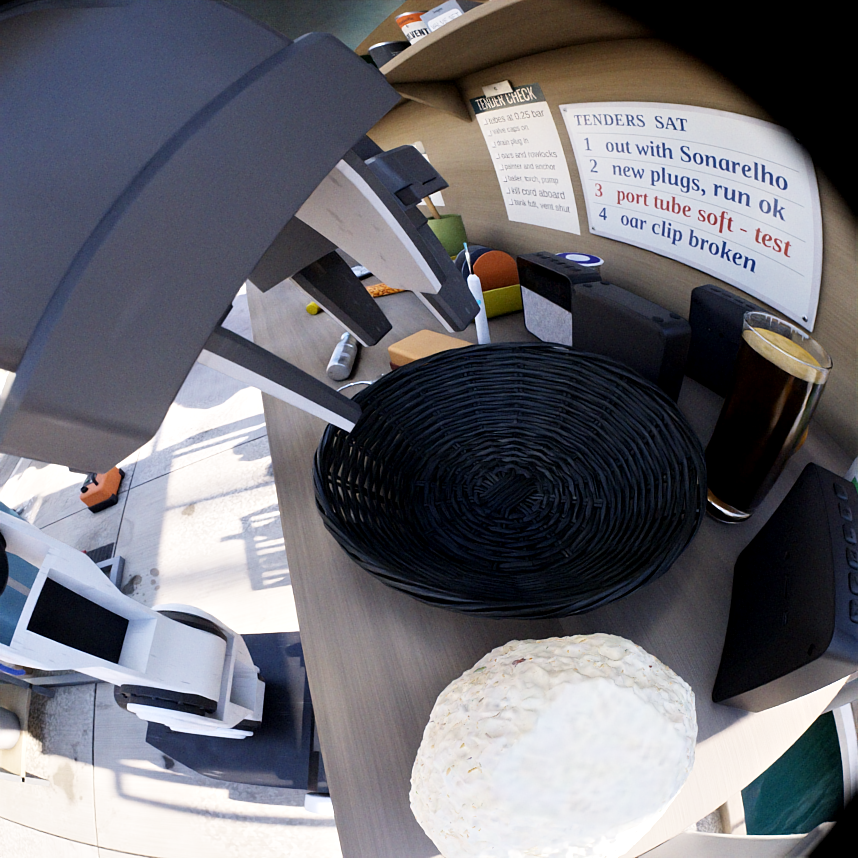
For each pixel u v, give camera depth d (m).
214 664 0.511
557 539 0.216
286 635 0.991
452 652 0.203
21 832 0.825
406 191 0.090
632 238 0.291
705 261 0.200
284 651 0.960
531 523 0.233
